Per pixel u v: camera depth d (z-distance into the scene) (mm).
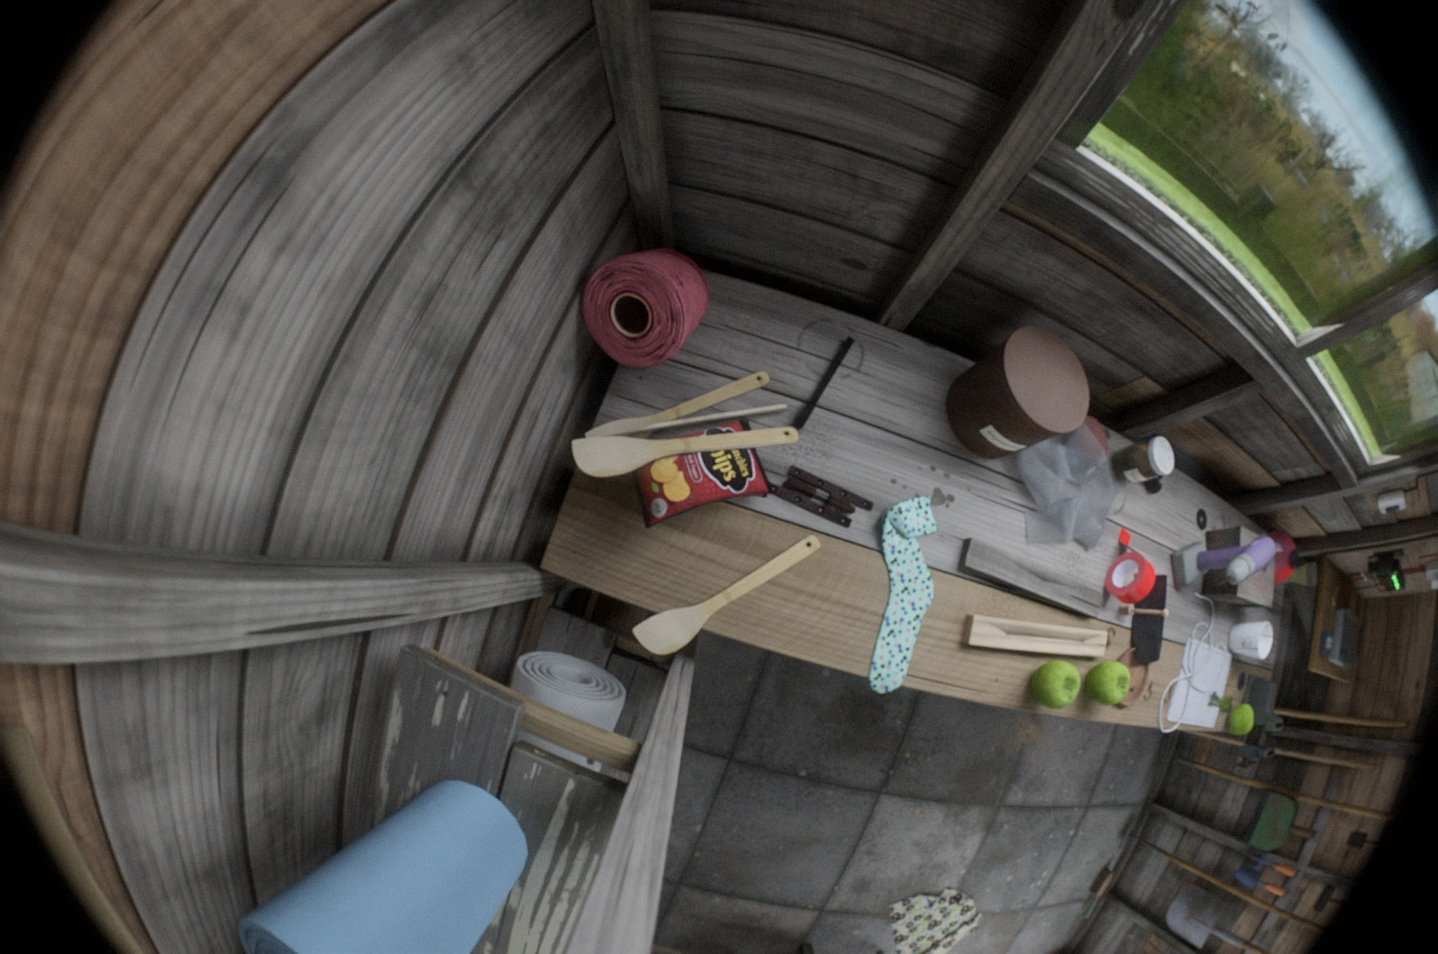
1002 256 481
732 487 526
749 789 1284
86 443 68
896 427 638
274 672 208
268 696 201
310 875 125
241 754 167
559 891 267
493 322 385
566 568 597
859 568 597
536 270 424
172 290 97
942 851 1206
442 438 368
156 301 90
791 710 1341
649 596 590
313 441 222
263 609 166
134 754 76
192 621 116
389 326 261
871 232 549
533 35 246
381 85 158
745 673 1366
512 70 253
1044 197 330
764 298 680
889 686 563
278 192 135
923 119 348
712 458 539
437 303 305
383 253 234
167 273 91
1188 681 533
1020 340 490
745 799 1276
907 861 1204
